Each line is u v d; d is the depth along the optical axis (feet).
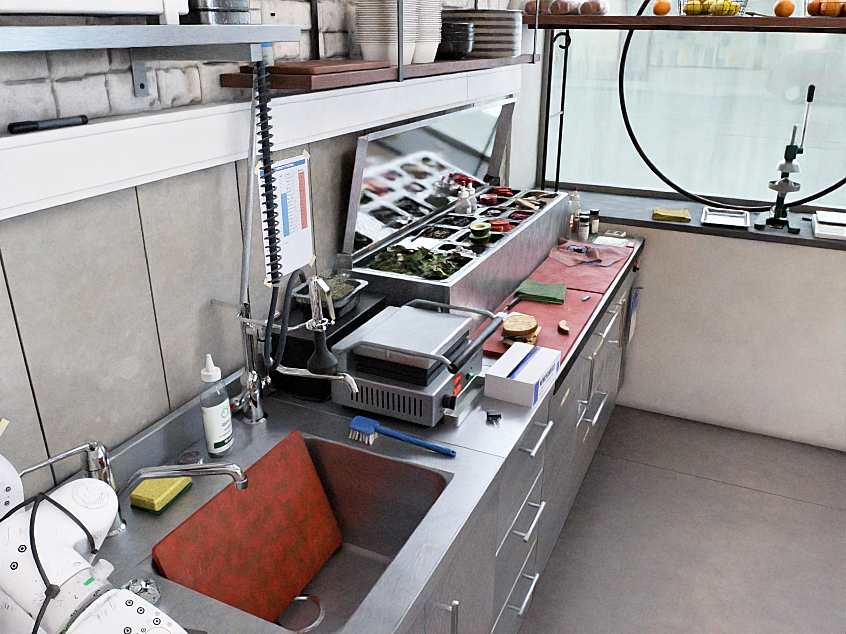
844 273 9.372
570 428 7.443
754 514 8.870
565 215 9.845
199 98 4.827
